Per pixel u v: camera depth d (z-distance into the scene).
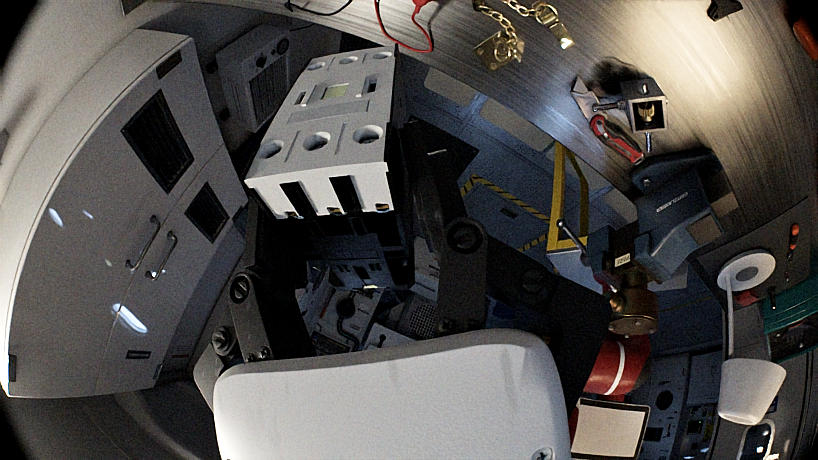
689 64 0.169
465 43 0.299
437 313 0.066
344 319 2.785
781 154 0.127
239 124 0.887
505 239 2.260
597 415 0.502
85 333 0.254
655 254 0.300
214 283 1.358
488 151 1.553
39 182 0.124
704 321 1.958
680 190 0.275
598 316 0.065
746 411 0.157
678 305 1.969
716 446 0.751
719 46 0.119
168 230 0.509
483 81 0.340
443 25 0.286
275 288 0.086
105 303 0.322
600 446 0.454
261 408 0.055
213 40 0.567
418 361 0.056
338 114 0.081
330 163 0.069
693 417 2.221
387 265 0.118
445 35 0.298
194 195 0.569
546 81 0.301
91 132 0.193
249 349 0.070
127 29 0.248
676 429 2.193
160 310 0.552
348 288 0.141
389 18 0.296
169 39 0.287
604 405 0.510
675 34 0.153
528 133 1.331
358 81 0.092
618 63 0.230
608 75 0.250
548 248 0.801
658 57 0.192
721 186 0.210
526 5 0.225
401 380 0.055
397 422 0.050
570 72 0.275
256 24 0.697
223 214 0.757
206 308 1.342
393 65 0.097
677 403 2.461
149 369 0.521
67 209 0.184
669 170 0.290
